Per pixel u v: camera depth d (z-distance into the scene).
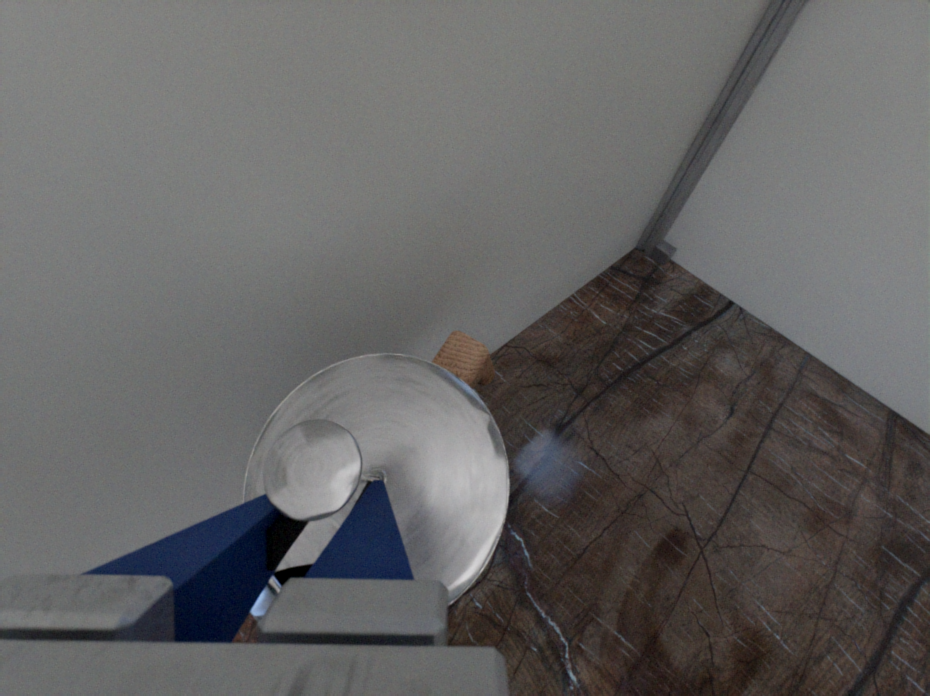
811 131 0.568
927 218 0.529
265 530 0.113
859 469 0.596
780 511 0.548
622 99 0.417
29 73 0.139
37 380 0.204
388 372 0.217
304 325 0.310
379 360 0.219
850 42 0.502
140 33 0.151
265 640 0.065
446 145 0.292
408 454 0.204
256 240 0.237
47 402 0.215
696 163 0.662
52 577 0.074
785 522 0.541
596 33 0.325
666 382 0.644
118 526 0.312
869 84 0.508
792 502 0.557
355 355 0.383
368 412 0.210
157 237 0.200
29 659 0.055
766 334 0.724
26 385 0.202
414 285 0.376
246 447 0.358
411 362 0.219
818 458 0.599
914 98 0.488
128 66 0.155
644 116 0.475
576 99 0.363
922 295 0.569
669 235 0.786
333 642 0.065
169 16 0.154
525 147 0.357
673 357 0.673
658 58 0.414
